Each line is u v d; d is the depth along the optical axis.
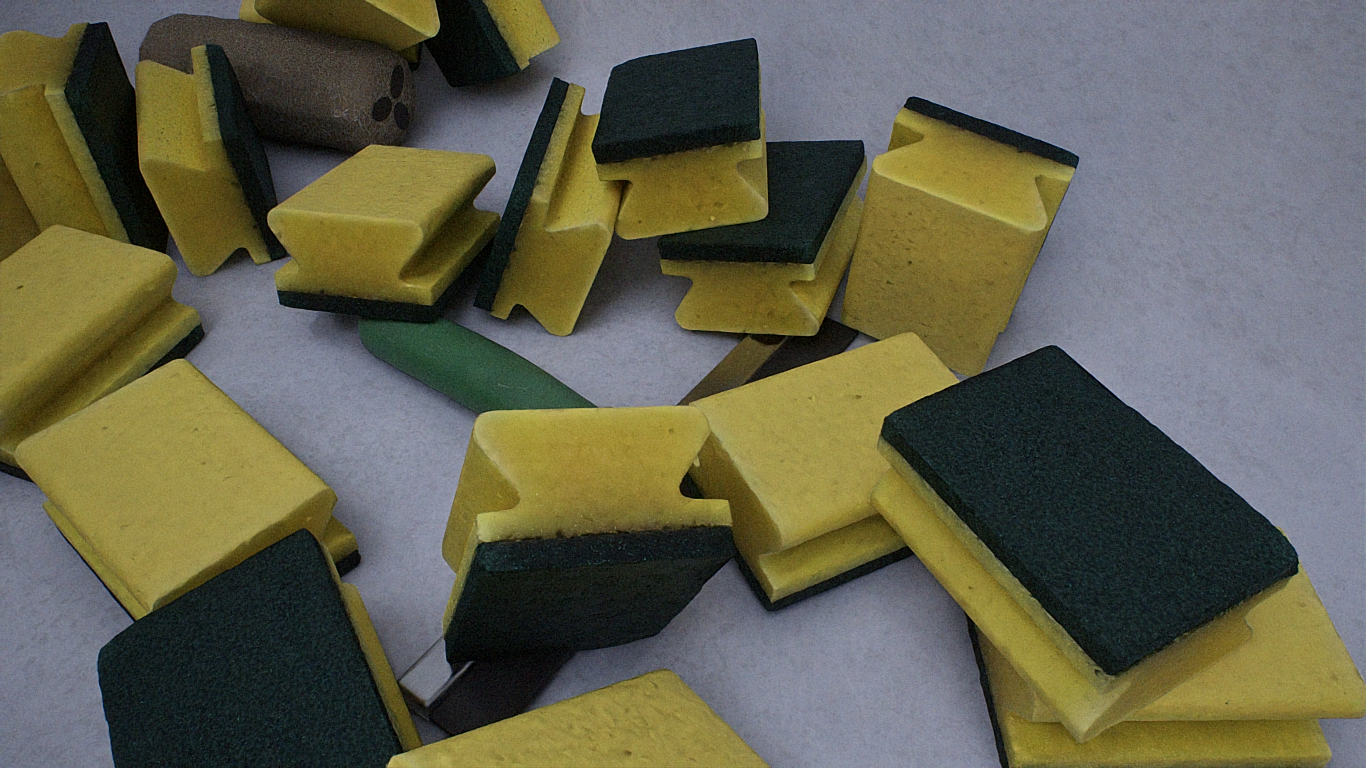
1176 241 0.444
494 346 0.442
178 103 0.512
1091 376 0.334
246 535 0.341
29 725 0.341
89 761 0.333
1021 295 0.484
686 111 0.445
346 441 0.434
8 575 0.384
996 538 0.287
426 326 0.450
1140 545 0.284
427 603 0.377
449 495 0.414
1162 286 0.451
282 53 0.557
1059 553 0.282
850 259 0.515
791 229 0.442
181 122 0.499
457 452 0.430
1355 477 0.407
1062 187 0.393
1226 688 0.304
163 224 0.530
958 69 0.488
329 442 0.434
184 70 0.572
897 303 0.445
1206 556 0.282
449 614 0.331
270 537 0.347
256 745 0.283
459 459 0.427
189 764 0.283
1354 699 0.303
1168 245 0.446
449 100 0.632
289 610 0.309
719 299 0.461
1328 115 0.391
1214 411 0.435
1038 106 0.468
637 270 0.516
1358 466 0.408
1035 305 0.480
